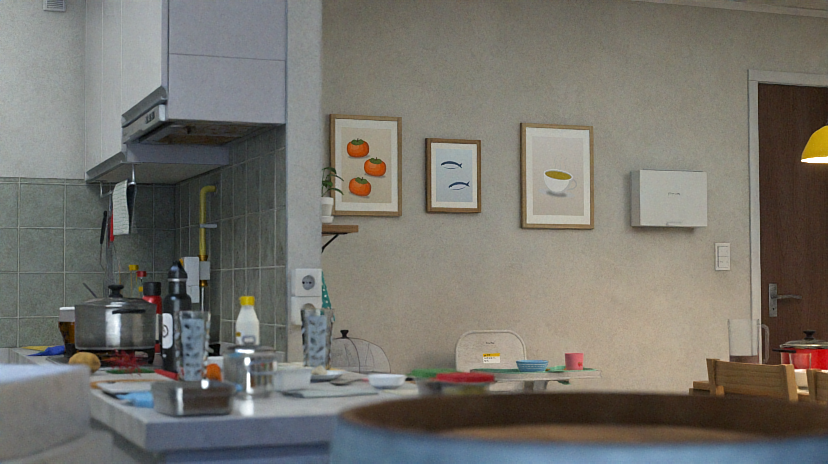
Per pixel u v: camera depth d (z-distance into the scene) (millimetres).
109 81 4251
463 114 5385
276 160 3630
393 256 5246
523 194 5448
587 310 5564
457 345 5119
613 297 5613
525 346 5448
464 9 5406
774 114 5966
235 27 3501
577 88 5589
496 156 5433
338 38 5196
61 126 4783
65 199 4777
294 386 2718
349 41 5212
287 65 3548
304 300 3496
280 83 3541
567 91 5570
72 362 3237
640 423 1559
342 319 5155
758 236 5890
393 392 2643
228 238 4141
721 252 5812
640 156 5691
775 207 5948
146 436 2133
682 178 5669
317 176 3568
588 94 5607
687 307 5750
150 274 4882
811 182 6028
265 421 2206
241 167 3997
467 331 5154
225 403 2211
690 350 5747
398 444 1154
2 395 1491
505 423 1560
